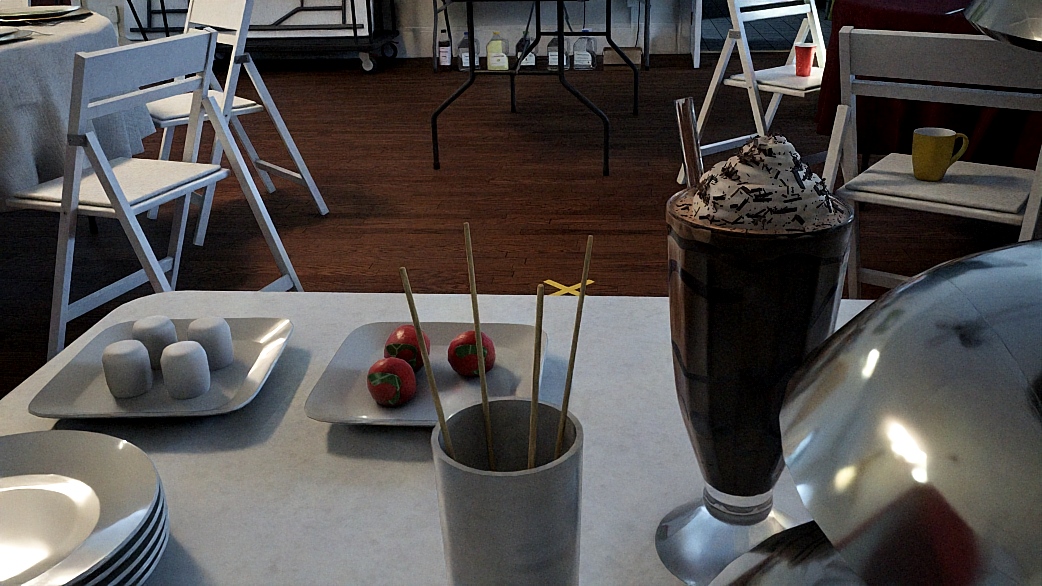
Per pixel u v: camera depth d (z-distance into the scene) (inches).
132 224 82.94
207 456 22.97
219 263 120.18
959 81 76.00
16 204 88.41
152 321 26.90
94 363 26.90
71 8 116.89
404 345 25.44
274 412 24.89
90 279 116.23
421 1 273.44
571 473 15.44
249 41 260.31
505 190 147.01
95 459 20.15
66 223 85.59
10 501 19.20
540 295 13.40
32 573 17.04
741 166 15.73
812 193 15.40
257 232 131.35
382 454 22.82
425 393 25.08
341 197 146.08
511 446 17.42
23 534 18.16
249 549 19.57
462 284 111.10
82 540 17.87
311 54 282.29
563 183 149.71
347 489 21.49
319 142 181.04
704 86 223.08
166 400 25.14
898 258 114.81
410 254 121.21
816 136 173.82
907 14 94.25
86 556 17.08
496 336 27.73
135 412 24.29
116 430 24.26
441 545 19.51
